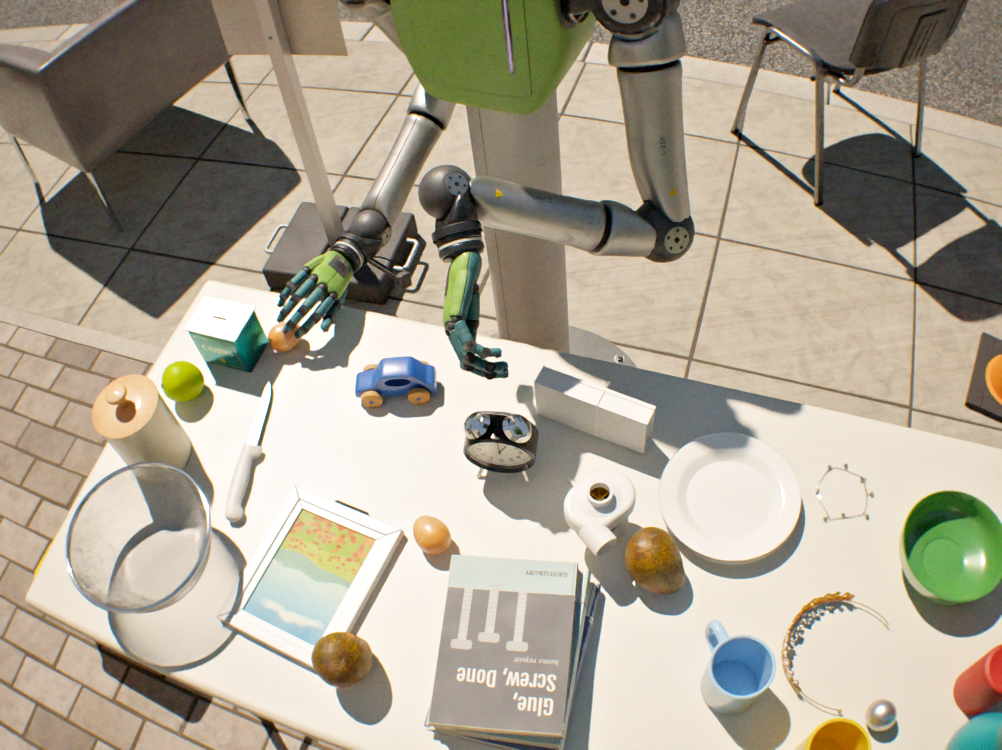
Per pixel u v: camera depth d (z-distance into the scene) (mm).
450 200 1077
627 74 1092
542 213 1132
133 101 2497
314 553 1174
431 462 1257
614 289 2386
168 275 2587
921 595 1060
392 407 1319
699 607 1092
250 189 2784
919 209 2489
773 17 2330
